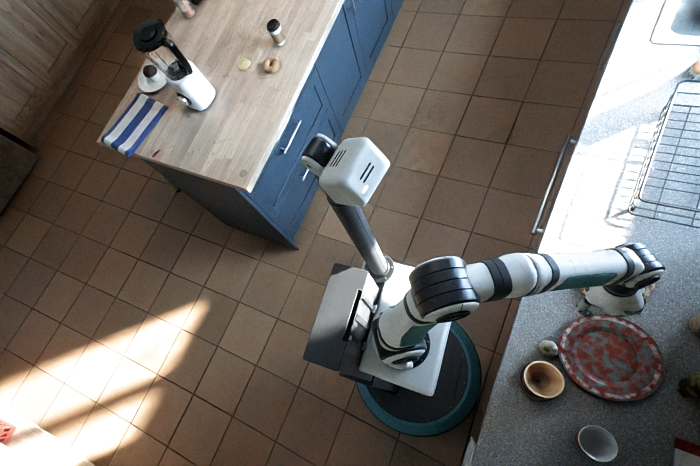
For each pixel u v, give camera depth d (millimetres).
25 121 3629
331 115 2544
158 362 2698
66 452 2547
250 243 2819
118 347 2820
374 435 2198
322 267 2608
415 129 2766
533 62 2692
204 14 2317
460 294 671
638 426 1196
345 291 1064
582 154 1489
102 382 2760
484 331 2223
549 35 2726
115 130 2187
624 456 1183
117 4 4084
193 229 2992
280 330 2541
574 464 1203
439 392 1942
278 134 1940
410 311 776
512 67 2722
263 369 2486
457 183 2552
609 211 1401
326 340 1033
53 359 2926
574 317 1321
